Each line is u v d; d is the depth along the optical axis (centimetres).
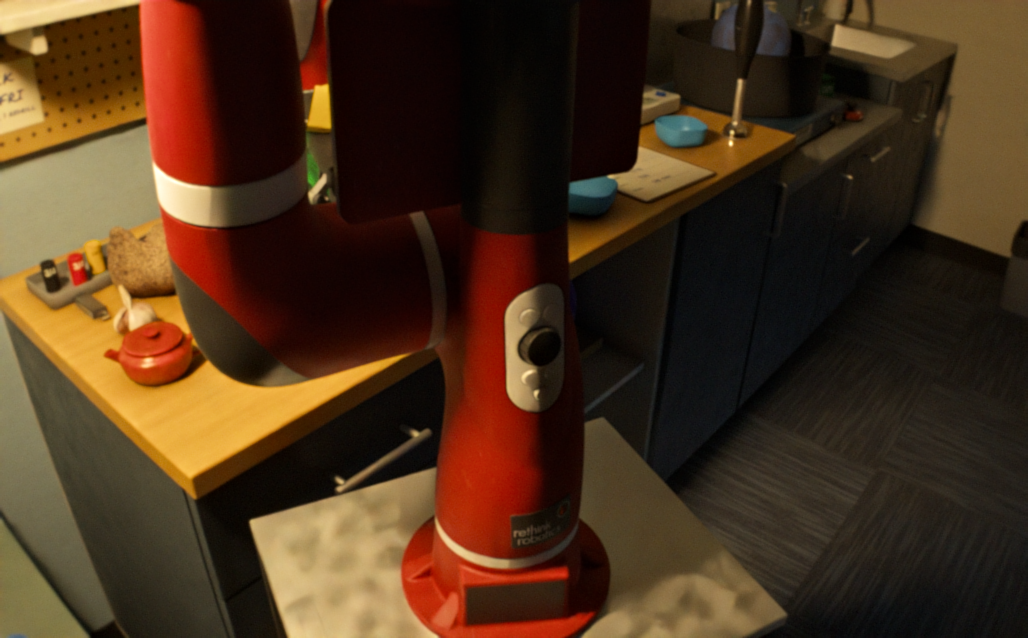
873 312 297.6
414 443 108.4
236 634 99.4
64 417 113.1
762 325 217.9
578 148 64.8
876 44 303.1
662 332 172.4
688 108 197.3
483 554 72.5
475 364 65.9
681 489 215.1
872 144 245.4
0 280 116.0
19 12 92.3
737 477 219.5
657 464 192.8
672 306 169.2
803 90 209.4
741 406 246.6
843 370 264.6
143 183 132.6
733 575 83.3
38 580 102.3
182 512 90.7
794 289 229.9
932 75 290.4
